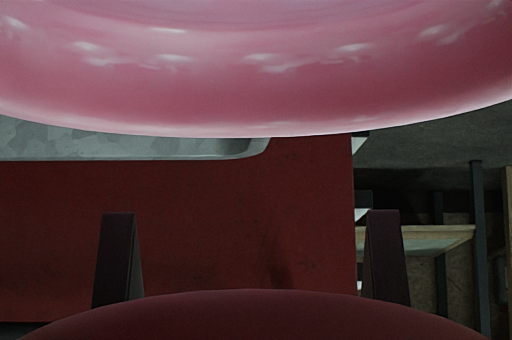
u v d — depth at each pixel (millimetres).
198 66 260
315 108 260
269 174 1262
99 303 143
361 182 5202
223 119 261
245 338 119
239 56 260
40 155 1076
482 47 235
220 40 258
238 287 1236
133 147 1086
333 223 1259
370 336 121
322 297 126
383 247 150
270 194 1258
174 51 257
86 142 1083
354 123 258
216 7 245
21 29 234
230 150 1090
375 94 255
